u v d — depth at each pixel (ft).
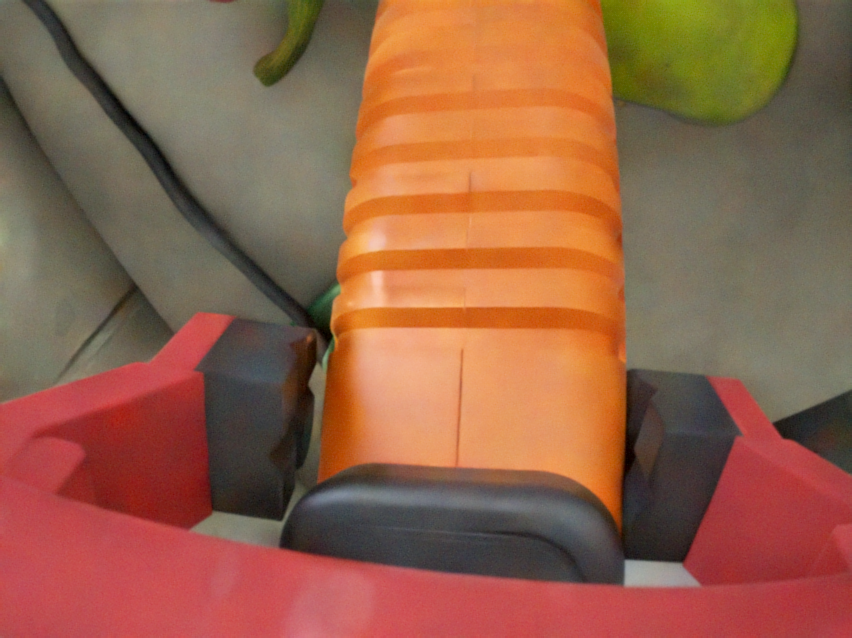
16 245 0.803
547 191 0.245
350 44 0.720
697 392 0.229
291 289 0.932
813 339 0.817
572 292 0.233
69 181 0.894
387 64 0.285
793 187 0.706
